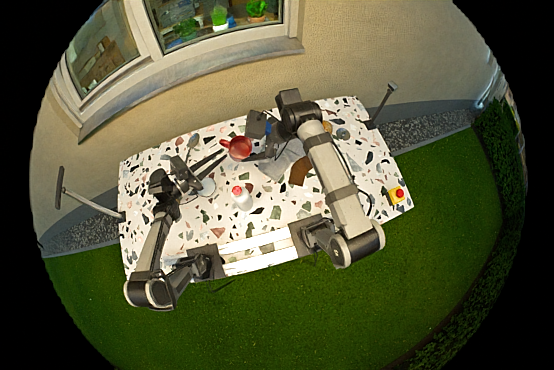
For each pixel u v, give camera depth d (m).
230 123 0.935
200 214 0.768
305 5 0.554
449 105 1.880
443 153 1.756
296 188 0.812
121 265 1.278
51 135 0.381
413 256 1.347
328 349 1.073
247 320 1.193
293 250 0.688
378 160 0.864
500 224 1.309
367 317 1.172
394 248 1.388
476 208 1.472
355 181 0.824
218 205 0.783
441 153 1.754
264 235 0.702
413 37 0.744
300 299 1.265
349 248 0.272
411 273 1.288
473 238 1.329
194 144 0.886
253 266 0.659
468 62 0.892
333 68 0.976
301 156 0.855
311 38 0.744
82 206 1.159
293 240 0.690
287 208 0.781
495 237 1.249
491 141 1.575
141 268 0.281
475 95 1.724
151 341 0.993
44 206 0.632
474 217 1.430
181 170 0.492
